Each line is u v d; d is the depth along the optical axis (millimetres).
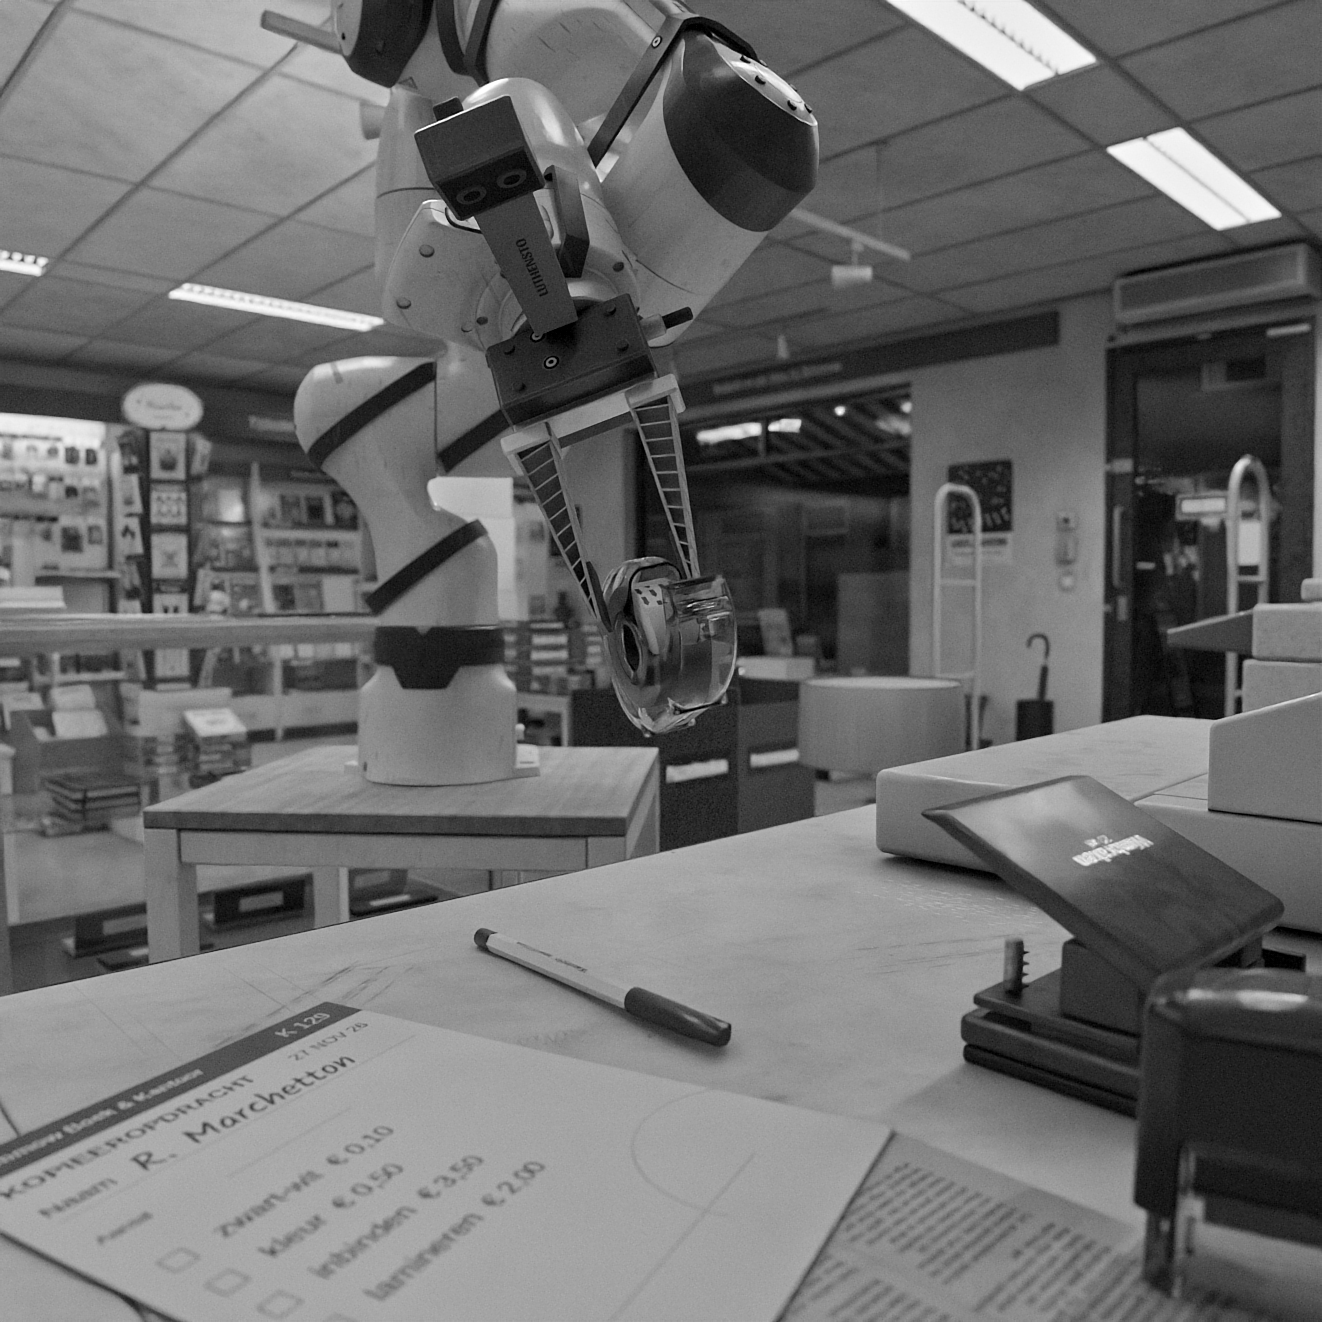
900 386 6634
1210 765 475
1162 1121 216
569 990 405
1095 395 5610
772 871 583
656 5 624
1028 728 5692
